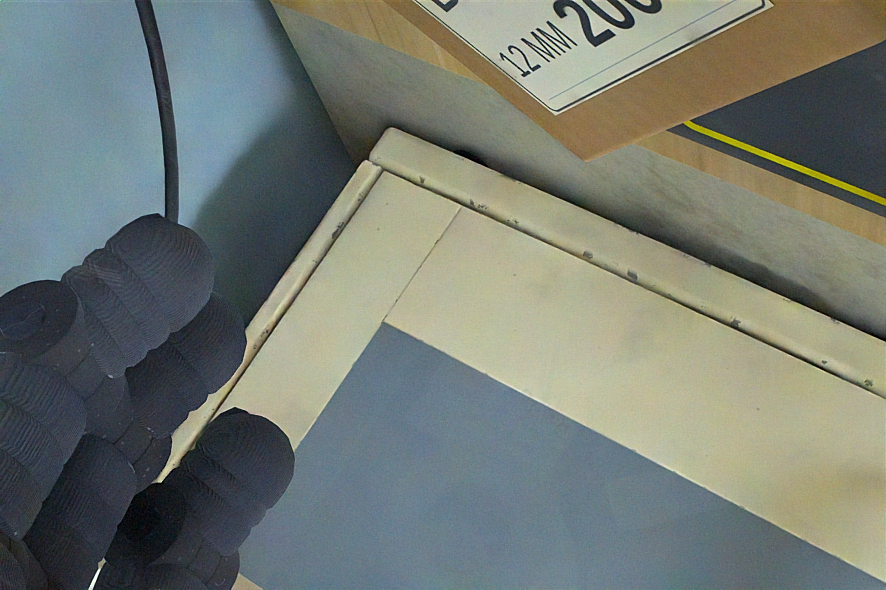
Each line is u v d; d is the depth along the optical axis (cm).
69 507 17.1
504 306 62.5
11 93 59.1
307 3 51.4
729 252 59.8
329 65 68.7
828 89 35.7
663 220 61.1
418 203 66.1
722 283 59.2
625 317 60.3
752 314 58.3
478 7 31.6
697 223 59.3
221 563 19.2
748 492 55.7
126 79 64.3
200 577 19.0
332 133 80.1
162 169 69.6
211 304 18.3
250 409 65.4
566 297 61.6
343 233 67.0
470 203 65.2
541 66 32.2
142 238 16.4
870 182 38.3
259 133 74.6
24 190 62.6
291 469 19.4
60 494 17.2
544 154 62.7
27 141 61.3
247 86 71.8
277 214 79.7
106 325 16.1
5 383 15.5
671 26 27.4
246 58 70.6
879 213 39.4
